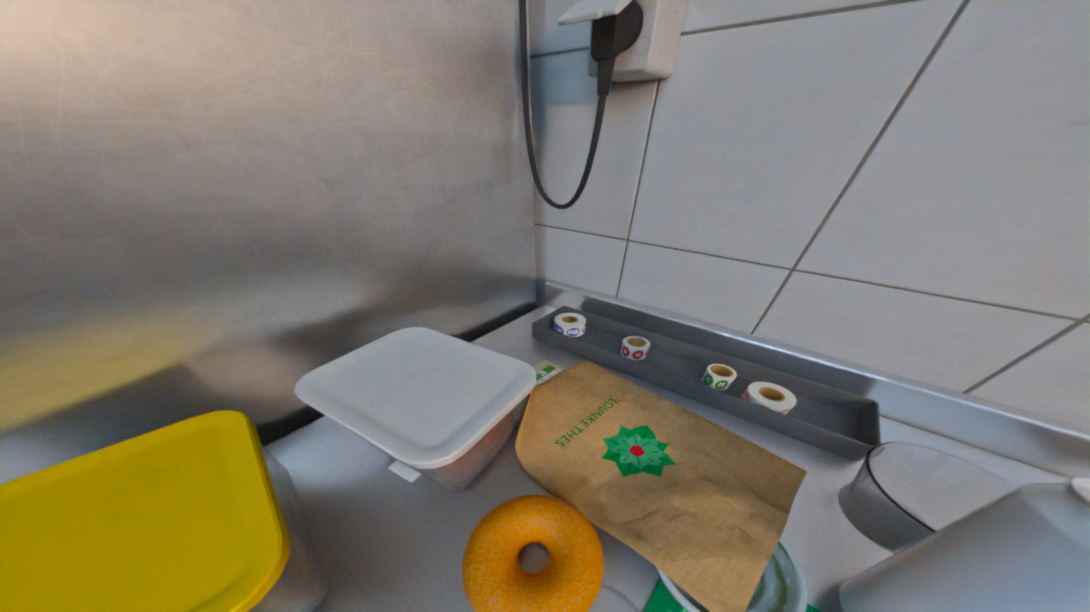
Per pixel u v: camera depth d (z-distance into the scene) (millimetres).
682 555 217
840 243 321
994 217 256
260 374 307
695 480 275
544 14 353
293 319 305
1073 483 142
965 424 322
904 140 259
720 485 270
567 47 359
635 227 438
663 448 319
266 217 255
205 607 144
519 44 342
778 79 280
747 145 318
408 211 339
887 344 348
